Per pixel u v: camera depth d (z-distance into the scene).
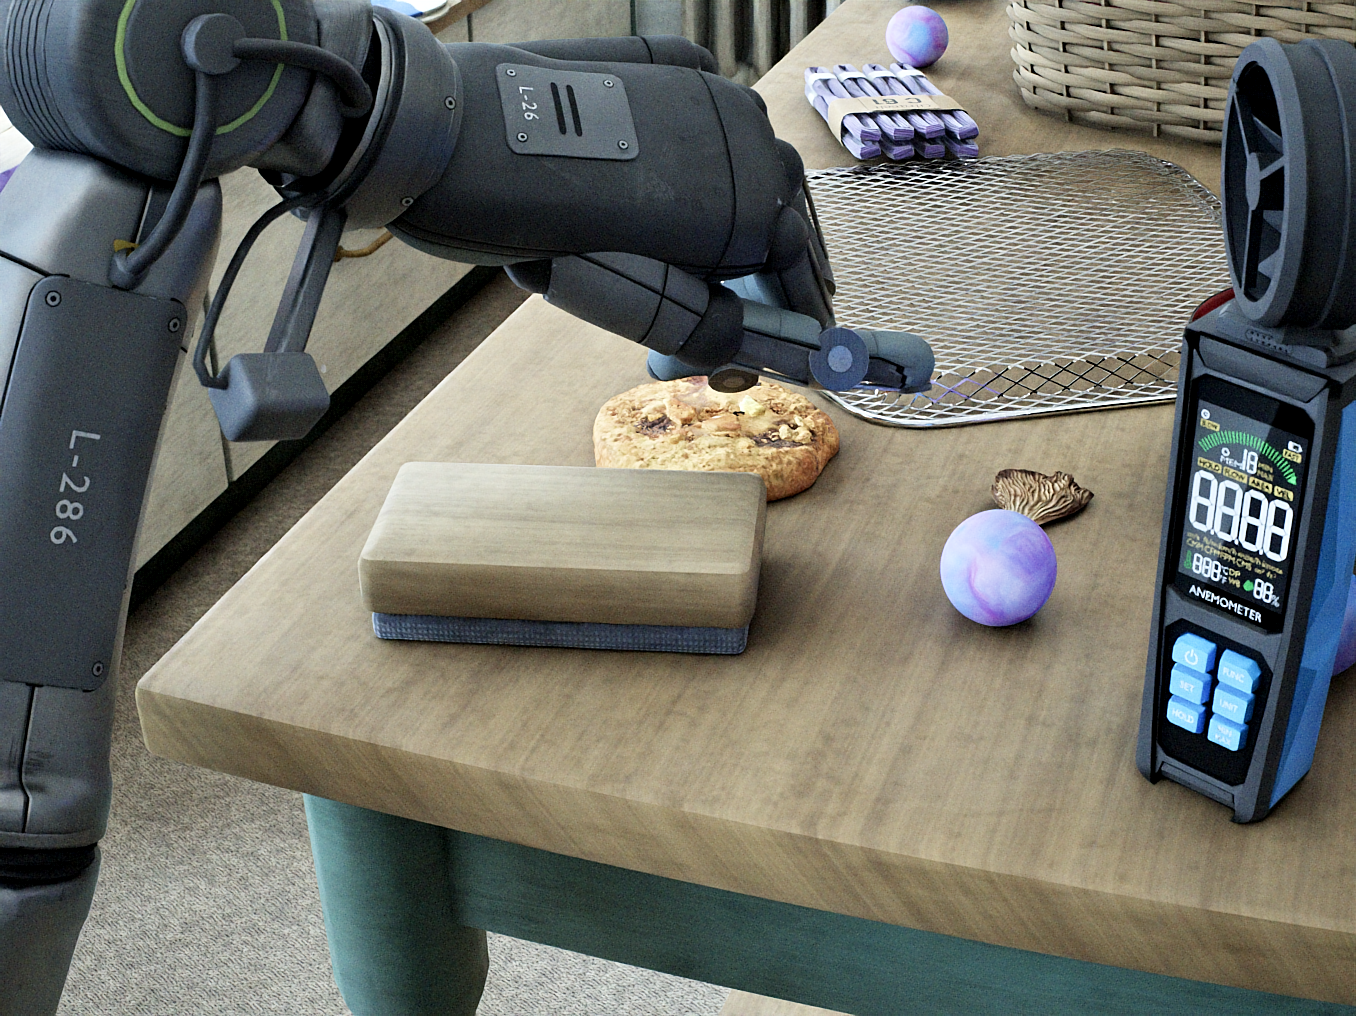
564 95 0.568
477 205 0.551
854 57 1.131
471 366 0.776
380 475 0.699
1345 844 0.505
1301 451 0.462
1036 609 0.594
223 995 1.501
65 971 0.529
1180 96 0.982
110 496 0.504
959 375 0.735
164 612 1.998
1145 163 0.966
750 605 0.584
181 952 1.545
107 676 0.516
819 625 0.609
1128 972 0.563
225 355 2.005
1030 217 0.904
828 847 0.520
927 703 0.571
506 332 0.803
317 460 2.279
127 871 1.635
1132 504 0.669
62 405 0.490
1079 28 0.986
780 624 0.610
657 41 0.609
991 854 0.510
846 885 0.524
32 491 0.490
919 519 0.664
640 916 0.620
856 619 0.611
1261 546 0.481
